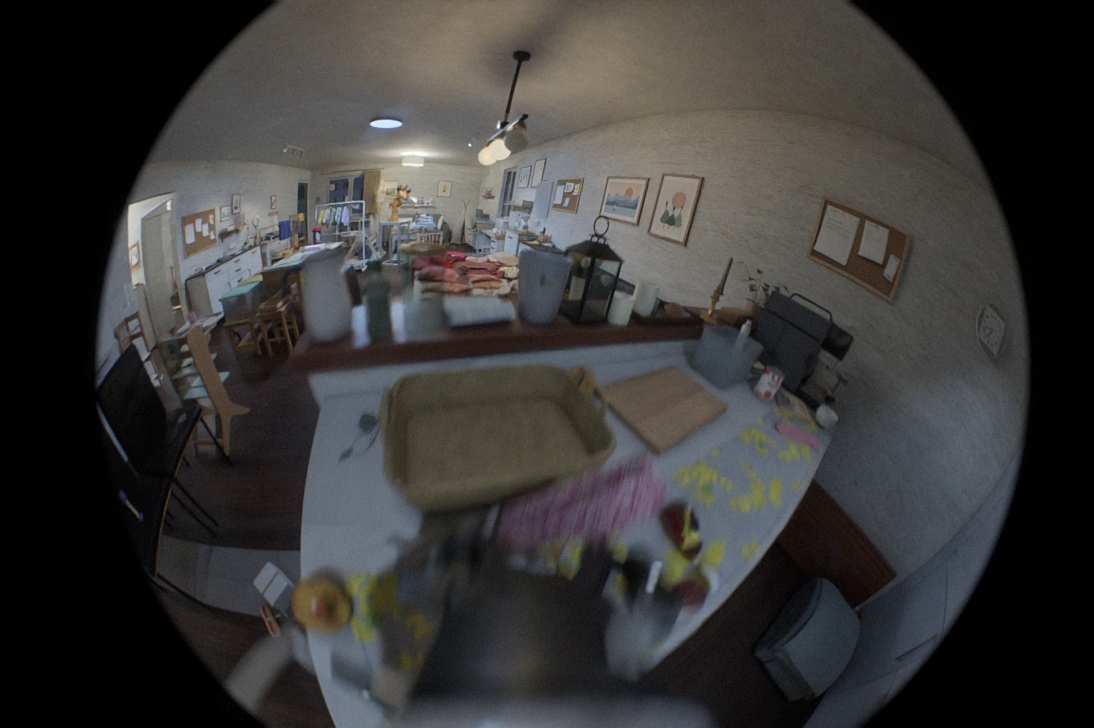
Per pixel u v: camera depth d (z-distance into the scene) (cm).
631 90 133.6
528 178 401.0
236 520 56.9
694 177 156.2
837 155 67.2
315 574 18.5
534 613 5.5
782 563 103.5
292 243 390.7
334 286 37.8
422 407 47.6
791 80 50.5
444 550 12.9
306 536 21.9
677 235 183.5
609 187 238.9
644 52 80.8
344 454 34.8
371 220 587.3
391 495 32.5
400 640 16.6
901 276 58.0
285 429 116.4
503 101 187.0
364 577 21.4
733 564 31.0
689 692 50.0
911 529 44.1
